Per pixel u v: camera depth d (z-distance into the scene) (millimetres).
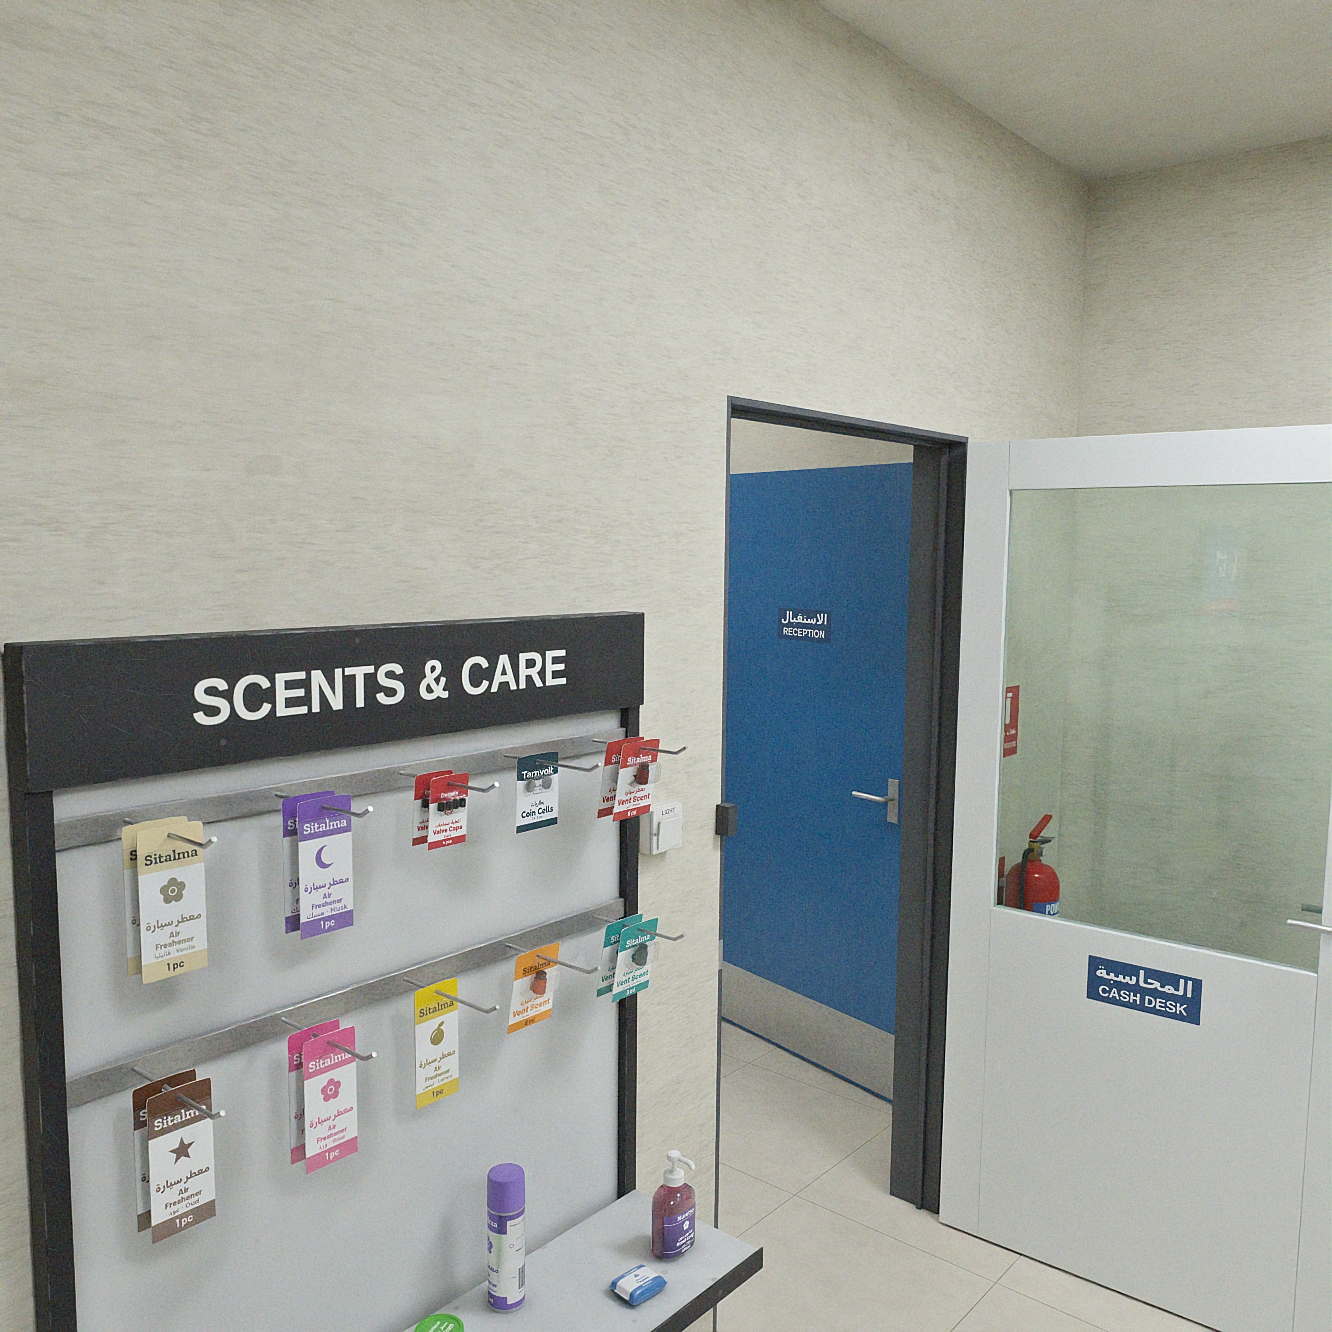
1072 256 3411
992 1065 3028
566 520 1923
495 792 1803
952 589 3040
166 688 1362
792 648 4080
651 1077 2204
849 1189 3327
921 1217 3191
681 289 2099
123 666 1322
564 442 1906
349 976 1622
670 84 2036
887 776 3765
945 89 2770
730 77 2159
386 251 1619
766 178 2265
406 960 1696
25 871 1275
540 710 1825
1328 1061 2540
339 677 1540
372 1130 1673
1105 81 2723
